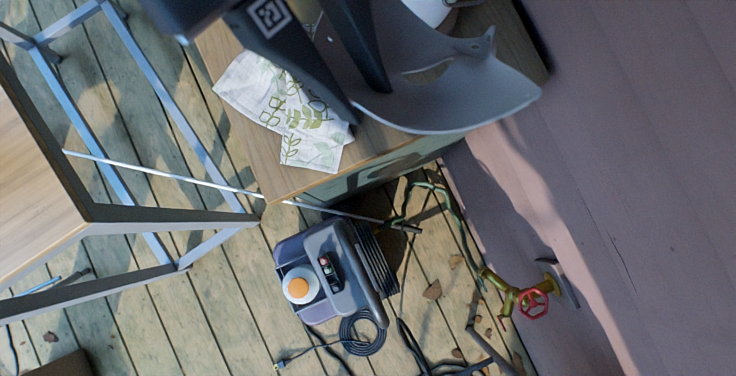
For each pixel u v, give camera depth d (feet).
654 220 1.658
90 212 1.773
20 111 1.752
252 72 1.825
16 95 1.807
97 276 4.713
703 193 1.358
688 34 1.193
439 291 4.678
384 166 2.884
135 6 4.924
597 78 1.628
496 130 2.770
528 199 2.851
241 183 4.786
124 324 4.666
